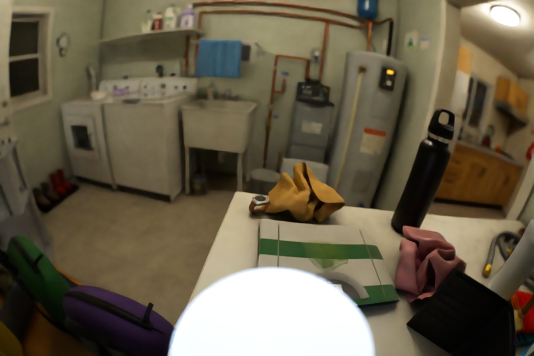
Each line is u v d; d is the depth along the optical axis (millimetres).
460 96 1615
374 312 240
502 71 1806
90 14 1626
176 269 1257
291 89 2082
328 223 429
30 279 254
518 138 1920
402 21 1526
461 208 2252
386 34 1693
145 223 1601
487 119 2220
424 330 189
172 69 2110
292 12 1748
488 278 251
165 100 1565
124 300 291
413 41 1391
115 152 1735
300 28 1810
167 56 2050
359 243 348
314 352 73
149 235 1489
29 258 275
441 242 257
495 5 738
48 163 1618
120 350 240
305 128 1773
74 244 1203
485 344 97
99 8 1719
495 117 2162
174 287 1129
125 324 251
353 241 353
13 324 245
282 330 83
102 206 1680
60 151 1783
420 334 192
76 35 1563
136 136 1641
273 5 1736
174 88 2016
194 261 1346
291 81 2048
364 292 252
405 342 187
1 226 607
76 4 1350
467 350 122
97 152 1700
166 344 279
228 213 431
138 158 1727
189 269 1277
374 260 311
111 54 2016
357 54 1446
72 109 1567
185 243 1484
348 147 1716
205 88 2170
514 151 2030
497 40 1268
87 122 1571
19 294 331
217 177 2458
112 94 2006
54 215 1397
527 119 1625
